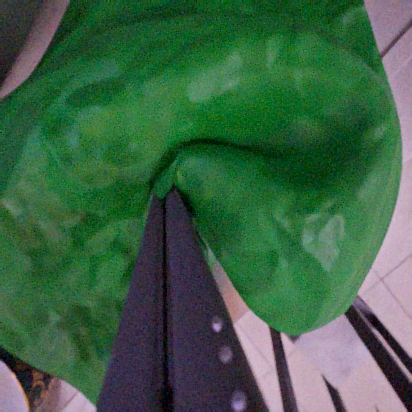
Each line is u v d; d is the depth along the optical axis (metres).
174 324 0.060
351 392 1.075
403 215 0.922
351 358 0.721
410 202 0.910
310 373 1.097
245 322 1.116
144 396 0.051
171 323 0.061
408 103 0.152
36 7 0.167
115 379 0.056
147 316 0.064
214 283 0.066
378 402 1.059
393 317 0.990
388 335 0.721
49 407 0.254
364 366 1.045
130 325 0.064
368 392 1.060
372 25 0.149
